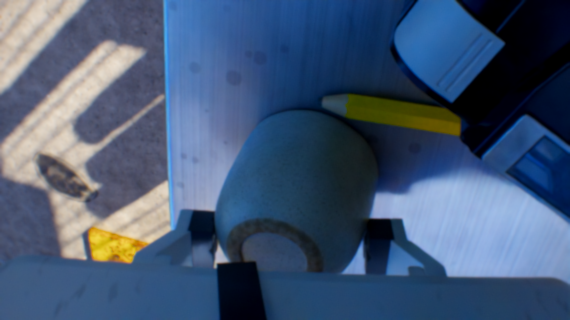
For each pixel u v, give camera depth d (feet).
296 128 0.785
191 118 0.888
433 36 0.413
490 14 0.387
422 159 0.830
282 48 0.789
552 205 0.432
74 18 4.331
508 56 0.399
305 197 0.705
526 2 0.374
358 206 0.751
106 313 0.578
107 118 4.785
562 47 0.384
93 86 4.640
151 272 0.636
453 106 0.430
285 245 0.719
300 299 0.613
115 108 4.707
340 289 0.629
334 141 0.779
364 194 0.773
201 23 0.797
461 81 0.418
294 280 0.638
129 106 4.661
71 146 5.061
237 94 0.845
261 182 0.717
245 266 0.652
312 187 0.712
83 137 4.966
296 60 0.794
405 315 0.598
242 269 0.645
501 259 0.893
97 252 5.651
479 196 0.840
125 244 5.473
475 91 0.419
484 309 0.607
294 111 0.826
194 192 0.968
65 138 5.027
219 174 0.934
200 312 0.589
